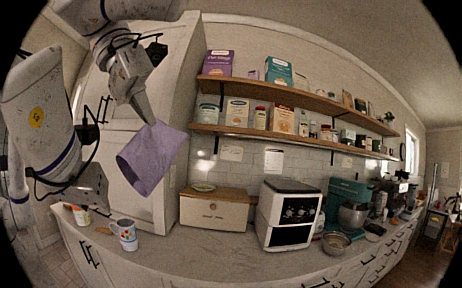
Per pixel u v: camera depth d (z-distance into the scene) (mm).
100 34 109
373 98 1086
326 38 945
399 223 500
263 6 762
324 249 495
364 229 614
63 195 107
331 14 610
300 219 534
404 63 537
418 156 1261
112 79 187
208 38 954
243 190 926
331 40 942
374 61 884
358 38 718
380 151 935
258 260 484
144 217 560
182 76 602
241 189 948
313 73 1019
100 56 135
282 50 998
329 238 563
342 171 1038
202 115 779
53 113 51
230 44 968
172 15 116
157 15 109
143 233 532
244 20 939
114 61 151
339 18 610
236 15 907
